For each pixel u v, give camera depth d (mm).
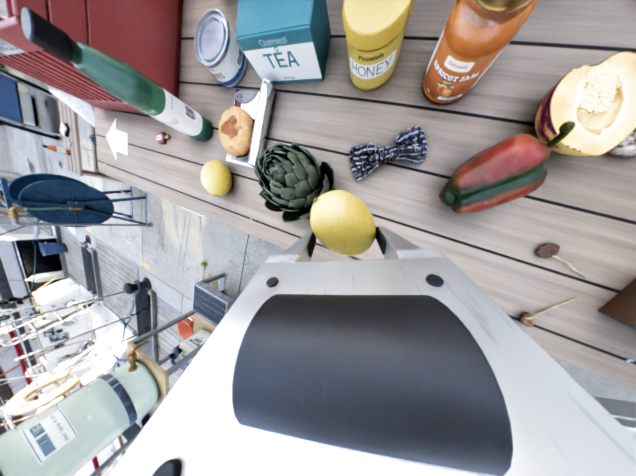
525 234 191
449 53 143
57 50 155
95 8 207
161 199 1660
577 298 184
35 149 2565
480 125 187
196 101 314
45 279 3191
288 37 182
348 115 232
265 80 235
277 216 299
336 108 235
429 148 208
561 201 175
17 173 3042
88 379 2268
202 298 1268
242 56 255
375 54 167
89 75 181
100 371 2191
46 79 315
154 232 1803
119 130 410
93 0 203
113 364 2212
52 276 3269
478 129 188
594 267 175
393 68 196
